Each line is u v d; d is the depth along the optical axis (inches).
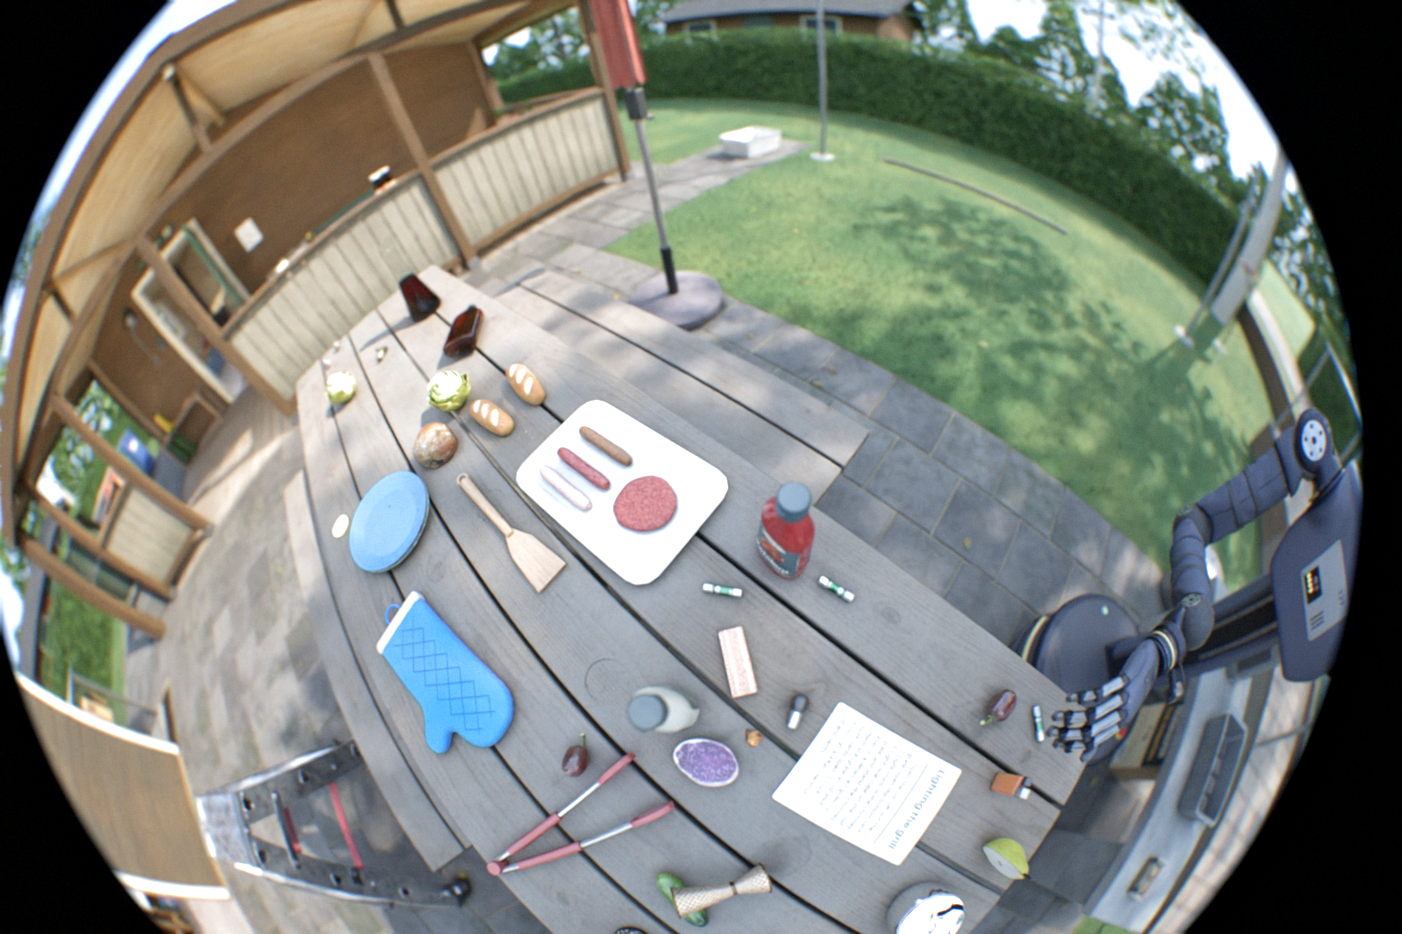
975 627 17.75
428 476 29.62
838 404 62.38
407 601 23.11
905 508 51.59
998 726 14.62
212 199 68.18
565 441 28.68
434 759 18.25
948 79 115.65
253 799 16.04
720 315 78.14
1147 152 57.52
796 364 68.11
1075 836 18.40
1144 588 34.92
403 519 27.15
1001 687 15.66
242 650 54.31
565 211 123.37
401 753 28.51
